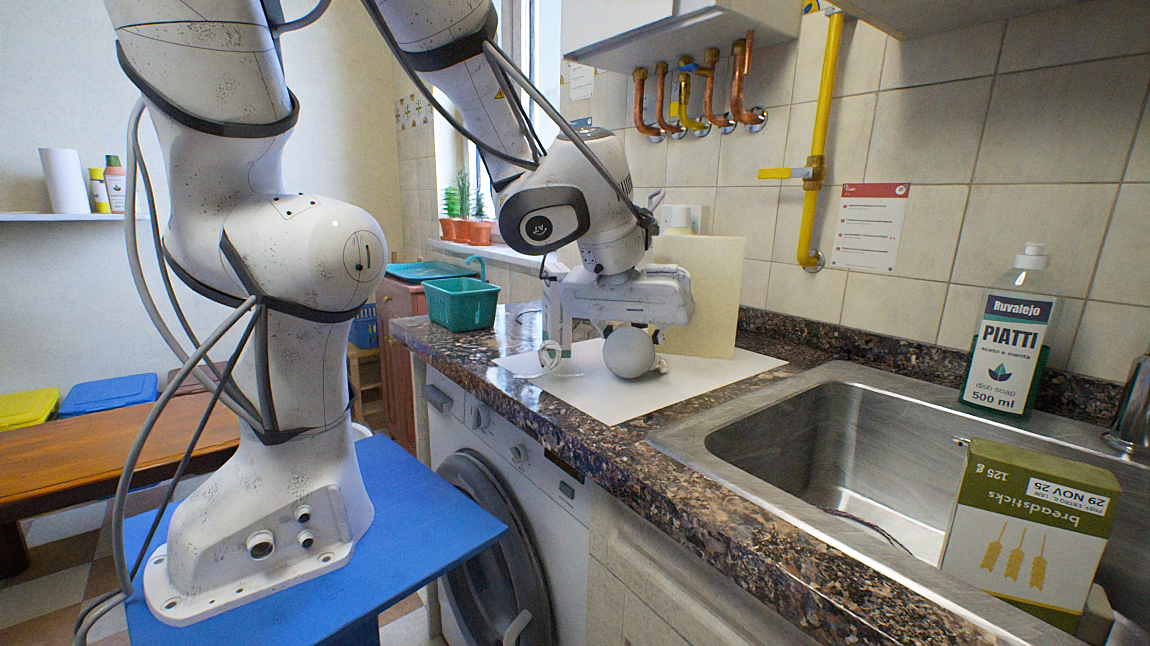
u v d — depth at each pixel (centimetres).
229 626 44.3
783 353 88.0
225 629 44.0
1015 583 42.3
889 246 81.3
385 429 246.8
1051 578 40.7
